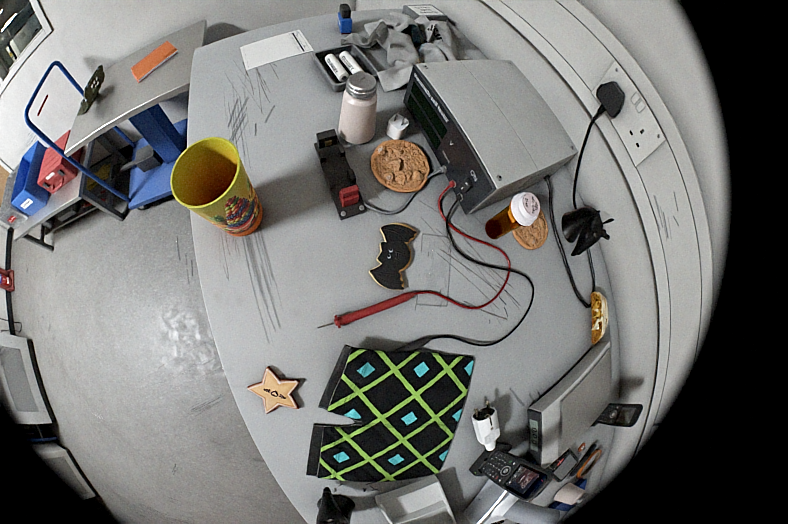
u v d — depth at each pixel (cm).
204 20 89.9
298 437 23.1
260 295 31.1
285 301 30.9
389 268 32.0
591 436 13.8
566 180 38.6
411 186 36.5
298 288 31.6
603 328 23.1
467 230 34.7
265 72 47.3
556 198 37.0
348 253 33.5
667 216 13.5
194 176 27.7
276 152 39.5
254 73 47.2
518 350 27.1
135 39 82.6
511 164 28.3
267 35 53.3
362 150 39.8
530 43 38.1
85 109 69.9
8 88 38.0
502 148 29.3
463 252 33.5
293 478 19.7
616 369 20.5
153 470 57.7
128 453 59.0
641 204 19.6
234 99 44.3
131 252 119.2
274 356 27.9
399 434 22.9
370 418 24.1
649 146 15.9
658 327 12.7
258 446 22.0
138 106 68.2
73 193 84.0
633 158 19.9
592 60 22.6
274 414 24.5
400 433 22.9
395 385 26.0
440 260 33.1
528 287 30.9
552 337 27.1
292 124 41.7
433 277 32.2
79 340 90.0
